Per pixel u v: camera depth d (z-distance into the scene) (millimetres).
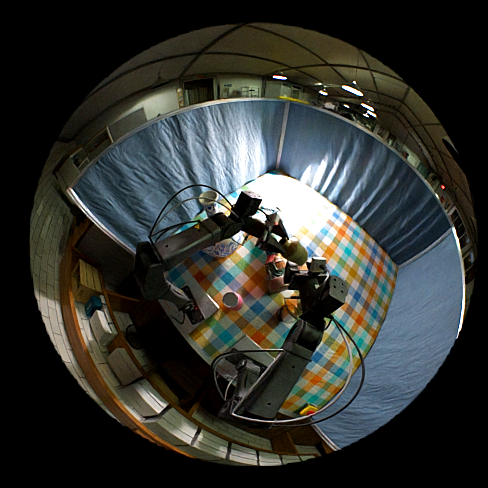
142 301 1198
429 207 319
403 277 607
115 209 395
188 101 3490
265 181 1039
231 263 719
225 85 2044
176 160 503
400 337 315
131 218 501
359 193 735
